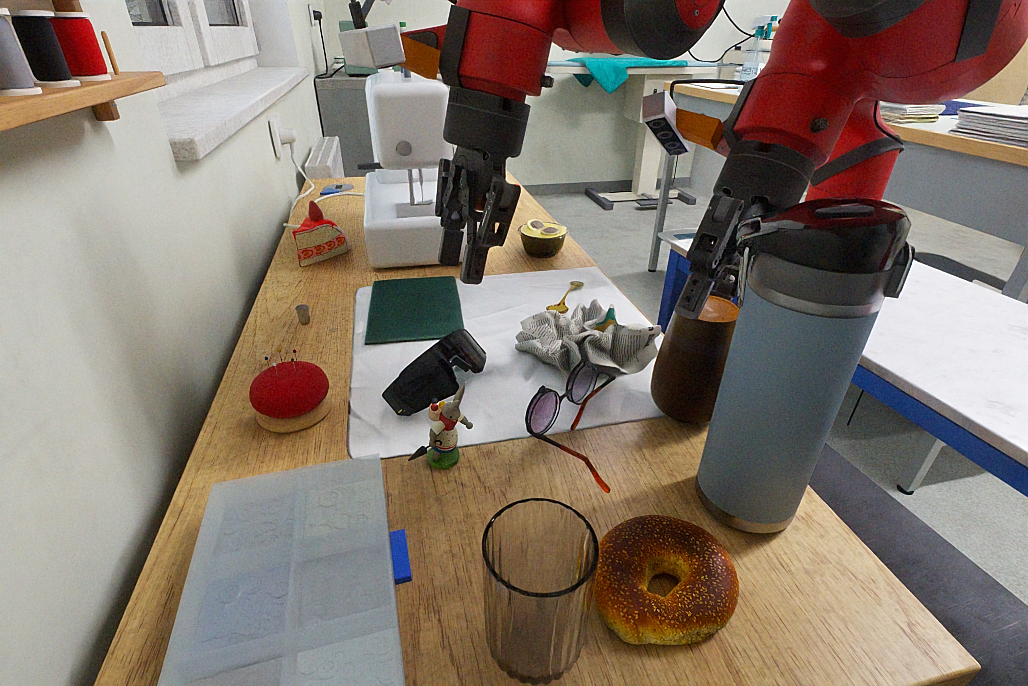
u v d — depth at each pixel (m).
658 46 0.420
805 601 0.371
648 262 2.883
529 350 0.631
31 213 0.380
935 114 1.332
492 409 0.553
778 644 0.345
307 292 0.796
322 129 2.308
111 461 0.444
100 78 0.398
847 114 0.448
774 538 0.417
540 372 0.614
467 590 0.376
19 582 0.331
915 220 3.575
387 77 0.814
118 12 0.547
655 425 0.535
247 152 0.999
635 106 3.535
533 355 0.646
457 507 0.441
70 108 0.333
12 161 0.367
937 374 0.653
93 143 0.472
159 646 0.340
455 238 0.550
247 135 1.014
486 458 0.492
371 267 0.881
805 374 0.334
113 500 0.441
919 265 0.958
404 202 0.913
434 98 0.745
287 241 0.983
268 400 0.501
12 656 0.319
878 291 0.308
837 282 0.302
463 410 0.551
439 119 0.760
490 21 0.416
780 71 0.445
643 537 0.383
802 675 0.329
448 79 0.450
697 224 3.457
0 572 0.317
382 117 0.743
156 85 0.467
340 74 2.399
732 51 3.681
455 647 0.342
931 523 1.366
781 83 0.443
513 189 0.453
